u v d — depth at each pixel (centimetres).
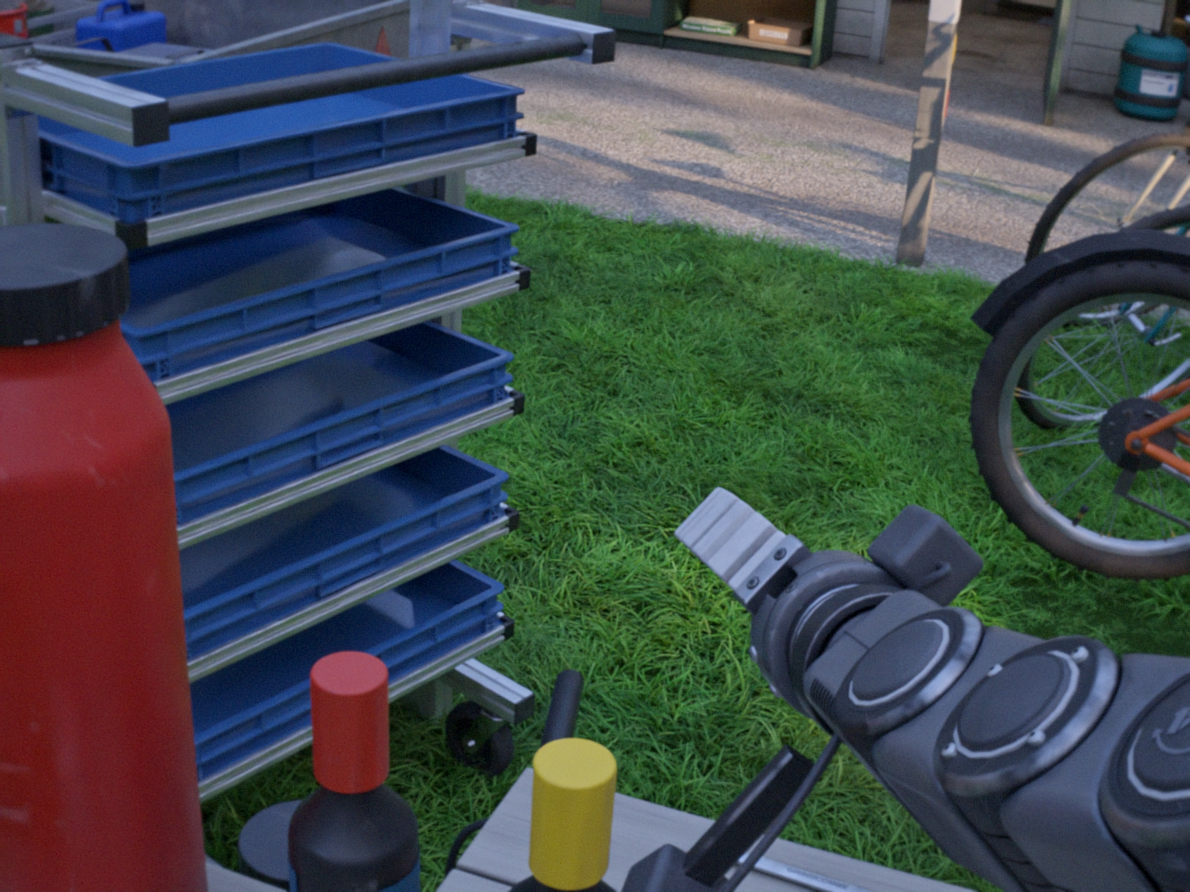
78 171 159.7
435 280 193.3
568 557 298.2
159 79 194.5
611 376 385.0
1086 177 405.3
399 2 408.4
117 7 453.5
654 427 357.5
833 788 240.8
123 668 41.7
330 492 222.7
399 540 204.7
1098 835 26.1
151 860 44.9
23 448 38.0
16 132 157.1
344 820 42.1
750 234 496.9
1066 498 339.3
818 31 777.8
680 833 101.8
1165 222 331.5
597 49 186.1
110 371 39.6
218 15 442.0
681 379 383.3
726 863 43.2
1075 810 26.9
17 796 42.4
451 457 222.7
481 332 409.1
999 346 218.1
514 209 515.2
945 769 30.5
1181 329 454.5
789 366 396.9
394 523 202.3
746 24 829.0
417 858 43.8
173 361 165.5
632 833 101.5
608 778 37.7
